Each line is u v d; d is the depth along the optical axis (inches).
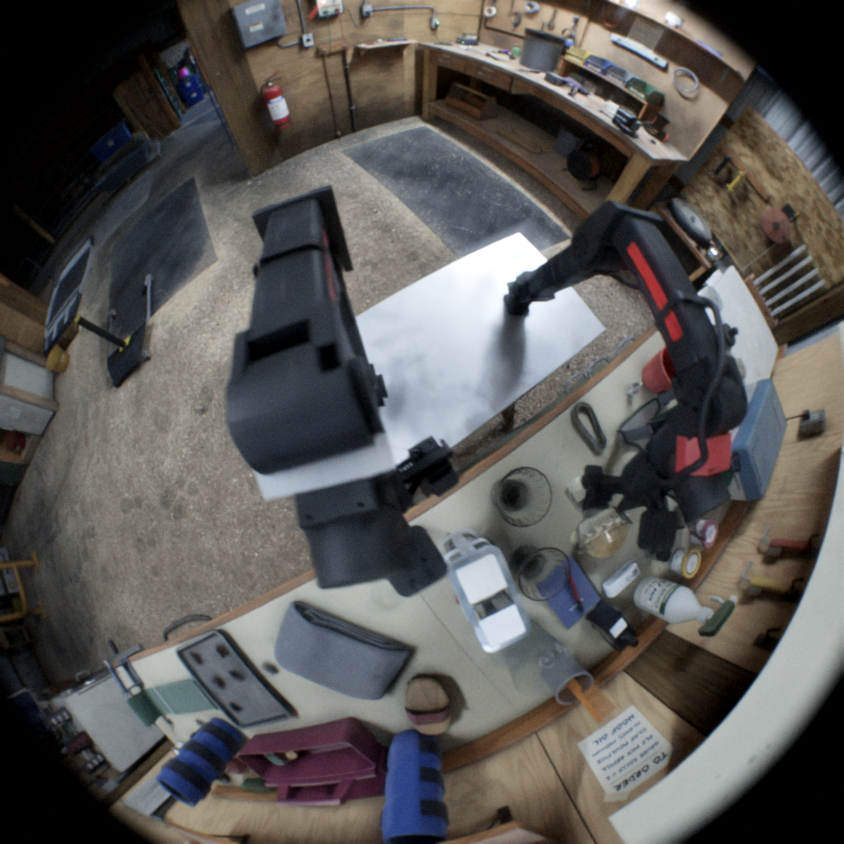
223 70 28.45
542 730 16.03
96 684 22.62
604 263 12.25
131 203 75.18
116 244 69.72
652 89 24.78
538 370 25.83
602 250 11.41
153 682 17.75
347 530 6.28
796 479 14.00
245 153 60.62
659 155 31.88
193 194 71.82
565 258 15.31
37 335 44.12
